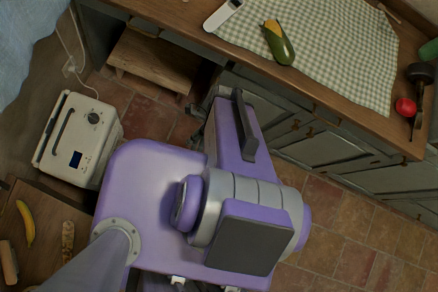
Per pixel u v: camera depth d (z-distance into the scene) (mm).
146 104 1707
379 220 1876
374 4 1034
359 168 1436
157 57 1498
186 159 597
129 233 547
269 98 1124
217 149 543
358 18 1001
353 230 1828
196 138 1002
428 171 1142
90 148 1141
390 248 1863
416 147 966
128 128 1668
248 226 386
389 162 1227
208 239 414
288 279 1702
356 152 1242
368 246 1834
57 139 1083
